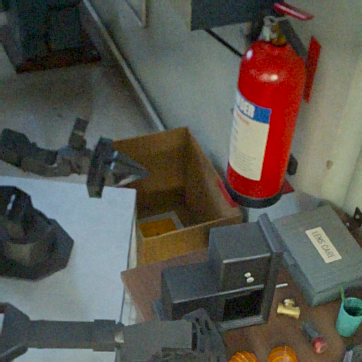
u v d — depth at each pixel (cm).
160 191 258.4
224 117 222.1
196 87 235.6
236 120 154.3
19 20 277.3
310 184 167.9
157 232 256.5
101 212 178.9
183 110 253.6
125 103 296.7
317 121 156.2
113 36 302.5
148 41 264.5
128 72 288.9
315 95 153.7
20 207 157.5
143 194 255.6
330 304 153.6
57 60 301.2
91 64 307.8
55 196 179.8
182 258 155.3
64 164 142.1
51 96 292.4
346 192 168.9
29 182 181.2
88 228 175.2
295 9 133.0
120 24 288.6
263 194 167.4
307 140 162.8
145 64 276.0
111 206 180.5
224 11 160.7
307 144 163.3
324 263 151.3
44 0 273.0
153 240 209.7
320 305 153.1
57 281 164.6
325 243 154.7
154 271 152.1
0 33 305.6
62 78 299.8
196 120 245.0
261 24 145.1
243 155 158.8
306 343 146.7
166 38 246.8
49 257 166.8
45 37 307.7
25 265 164.6
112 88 300.9
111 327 107.5
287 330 147.9
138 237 211.9
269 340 145.8
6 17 297.0
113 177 144.1
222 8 159.8
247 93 146.2
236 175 164.8
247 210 228.5
